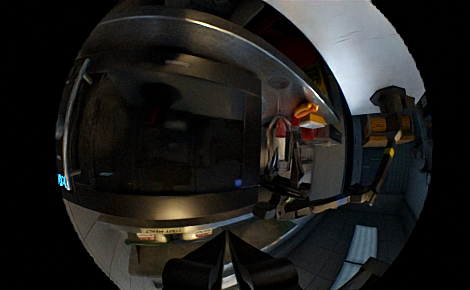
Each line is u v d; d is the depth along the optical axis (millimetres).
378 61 93
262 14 424
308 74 1023
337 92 1103
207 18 100
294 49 690
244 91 217
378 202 1325
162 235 314
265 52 168
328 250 1014
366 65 135
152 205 119
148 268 174
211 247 54
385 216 904
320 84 943
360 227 1126
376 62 101
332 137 719
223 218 385
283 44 770
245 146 215
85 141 51
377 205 1325
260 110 238
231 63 205
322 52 173
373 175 1683
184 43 132
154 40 100
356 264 403
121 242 213
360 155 2078
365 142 758
